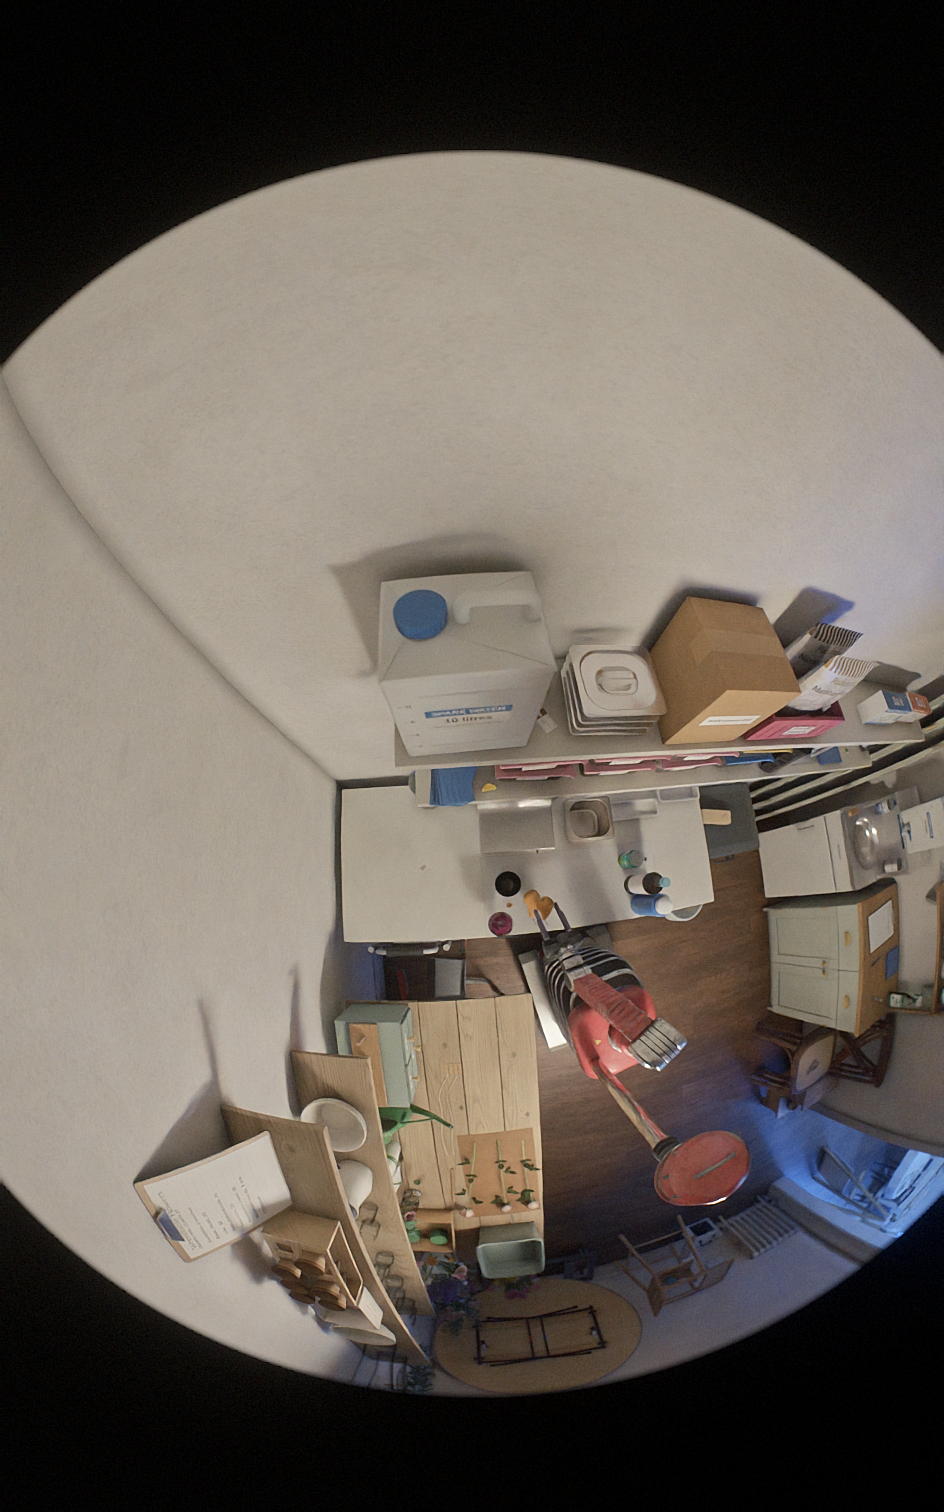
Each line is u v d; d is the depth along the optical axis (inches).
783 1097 54.02
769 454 11.20
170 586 17.61
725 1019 71.46
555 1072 68.74
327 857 53.20
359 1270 11.28
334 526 16.90
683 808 58.45
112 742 15.70
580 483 15.36
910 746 38.69
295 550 17.93
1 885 6.85
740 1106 62.01
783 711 26.89
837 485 11.15
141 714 18.32
